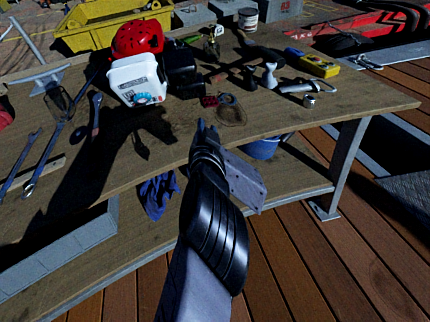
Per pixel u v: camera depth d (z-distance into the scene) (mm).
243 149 999
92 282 794
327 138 1271
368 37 2090
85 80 916
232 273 238
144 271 955
